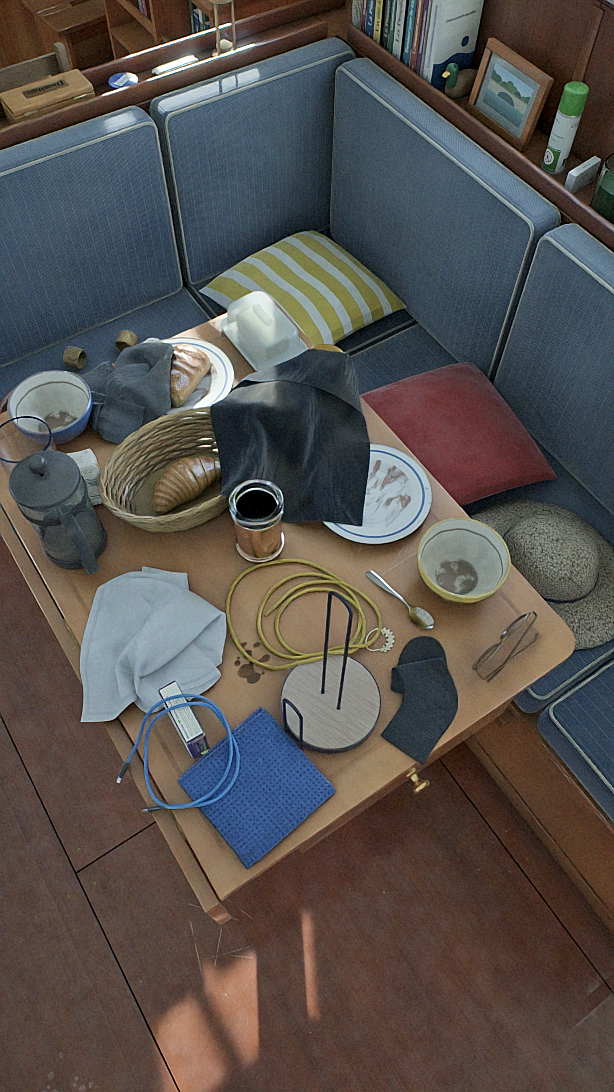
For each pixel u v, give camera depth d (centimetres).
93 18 253.1
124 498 122.0
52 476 104.7
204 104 156.0
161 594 114.2
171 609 111.3
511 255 145.6
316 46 166.0
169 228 173.3
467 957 156.3
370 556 120.2
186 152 161.1
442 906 161.0
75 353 172.7
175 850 100.3
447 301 169.7
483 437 154.3
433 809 170.8
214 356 138.6
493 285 154.1
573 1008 152.1
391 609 115.6
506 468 153.9
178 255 184.8
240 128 163.9
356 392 132.0
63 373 128.7
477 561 117.6
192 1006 151.5
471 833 168.4
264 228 188.4
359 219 183.7
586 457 155.1
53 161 147.0
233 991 152.8
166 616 110.6
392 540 119.5
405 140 155.4
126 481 122.8
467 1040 149.2
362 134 166.5
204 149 162.9
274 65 162.1
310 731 103.9
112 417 130.8
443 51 152.6
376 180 170.2
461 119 151.2
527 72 141.7
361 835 167.9
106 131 149.9
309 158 180.1
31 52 285.3
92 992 152.5
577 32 136.5
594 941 158.1
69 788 172.2
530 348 153.5
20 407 128.2
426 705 107.5
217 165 167.5
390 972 154.8
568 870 162.2
